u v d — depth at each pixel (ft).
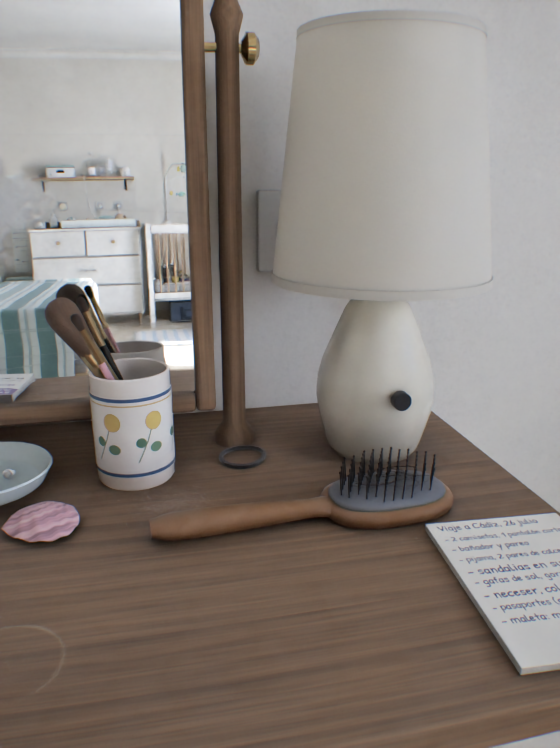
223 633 1.196
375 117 1.482
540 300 2.536
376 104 1.476
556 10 2.202
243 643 1.170
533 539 1.471
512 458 2.736
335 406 1.846
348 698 1.045
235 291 1.889
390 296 1.557
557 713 1.040
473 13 2.142
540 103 2.291
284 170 1.726
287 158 1.693
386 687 1.067
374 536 1.518
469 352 2.532
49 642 1.166
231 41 1.685
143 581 1.348
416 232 1.531
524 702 1.031
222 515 1.506
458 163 1.532
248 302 2.270
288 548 1.470
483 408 2.626
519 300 2.514
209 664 1.119
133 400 1.648
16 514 1.546
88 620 1.227
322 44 1.519
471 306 2.473
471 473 1.833
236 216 1.827
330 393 1.855
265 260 2.212
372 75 1.465
